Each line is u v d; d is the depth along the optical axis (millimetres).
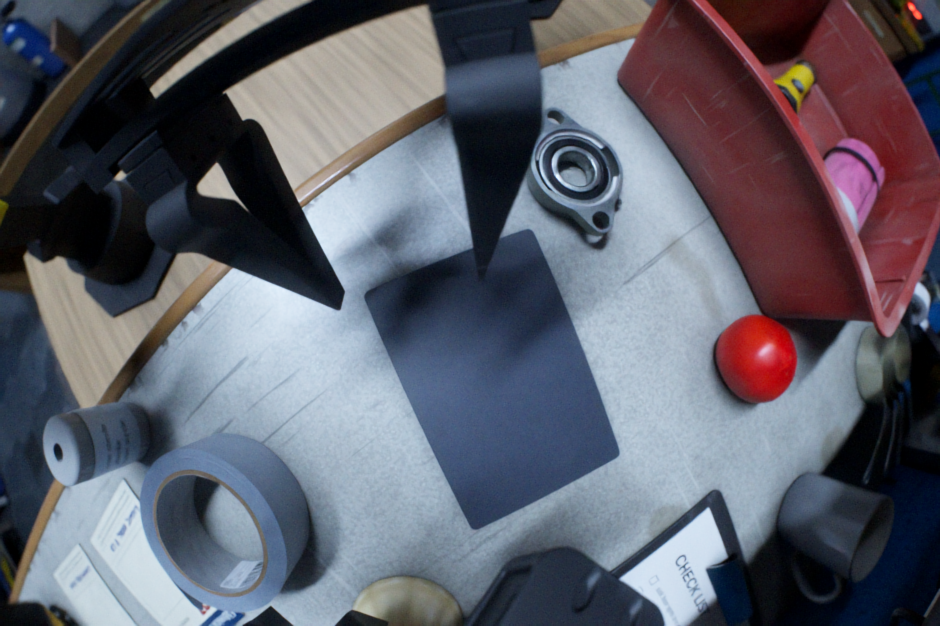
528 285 219
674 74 169
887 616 195
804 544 241
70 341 329
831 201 130
